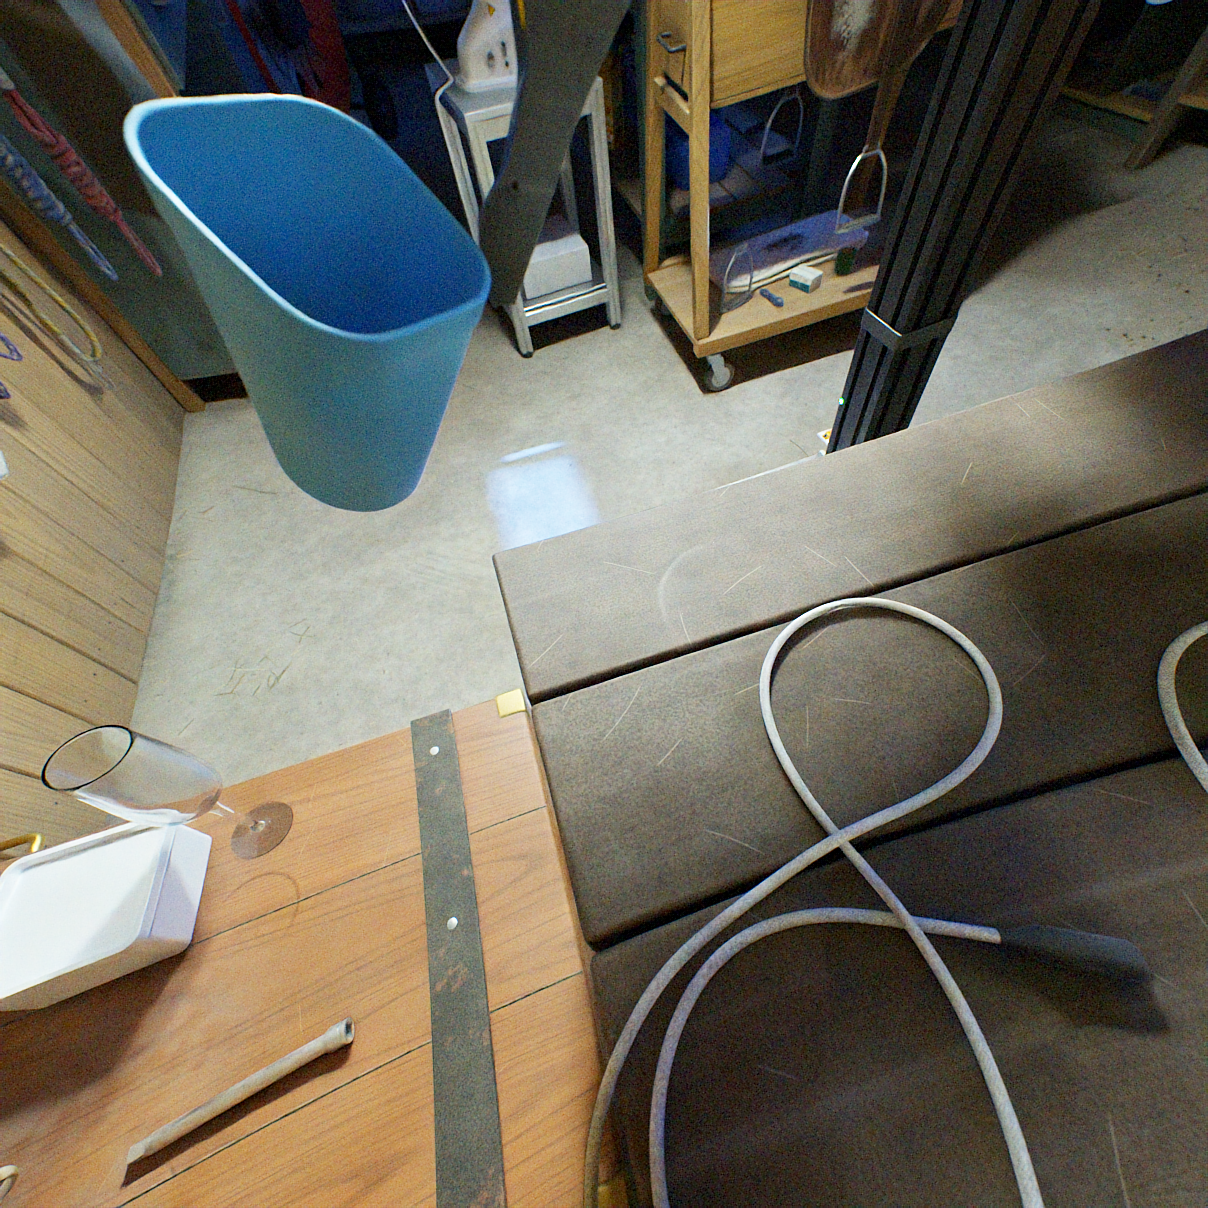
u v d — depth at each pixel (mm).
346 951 591
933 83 3054
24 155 1567
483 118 1638
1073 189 2359
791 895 258
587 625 351
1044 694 304
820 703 308
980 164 520
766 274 1894
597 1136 226
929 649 323
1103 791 276
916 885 258
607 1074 227
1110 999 236
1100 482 383
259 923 614
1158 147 2336
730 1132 220
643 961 248
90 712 1264
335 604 1511
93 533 1439
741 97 1482
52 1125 552
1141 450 395
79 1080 565
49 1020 592
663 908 258
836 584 354
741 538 382
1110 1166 214
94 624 1346
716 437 1788
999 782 280
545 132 166
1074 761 284
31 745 1138
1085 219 2237
